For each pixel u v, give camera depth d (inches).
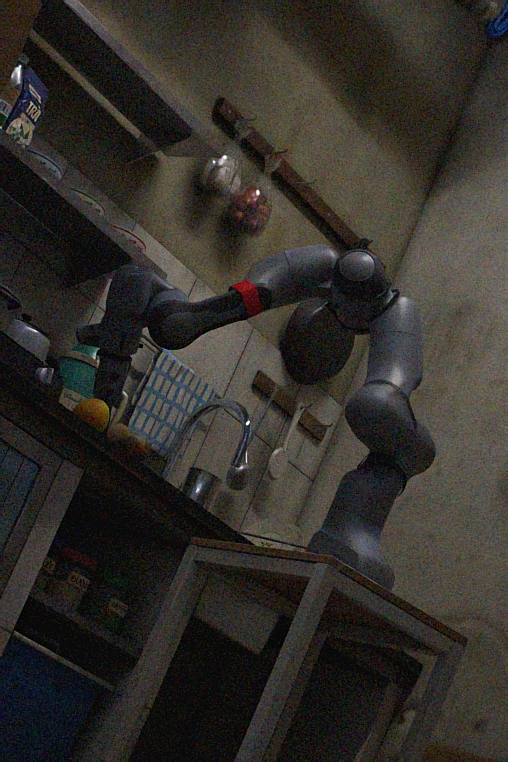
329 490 170.40
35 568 116.40
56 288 141.63
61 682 121.86
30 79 131.06
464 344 169.71
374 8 171.27
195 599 129.87
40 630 134.66
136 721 126.25
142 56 146.55
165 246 151.80
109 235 135.99
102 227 135.25
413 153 179.42
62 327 142.71
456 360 169.30
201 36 152.01
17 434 113.69
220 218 157.03
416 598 158.09
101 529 136.29
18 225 137.47
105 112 143.98
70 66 140.15
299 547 148.04
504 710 146.90
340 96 168.65
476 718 148.10
